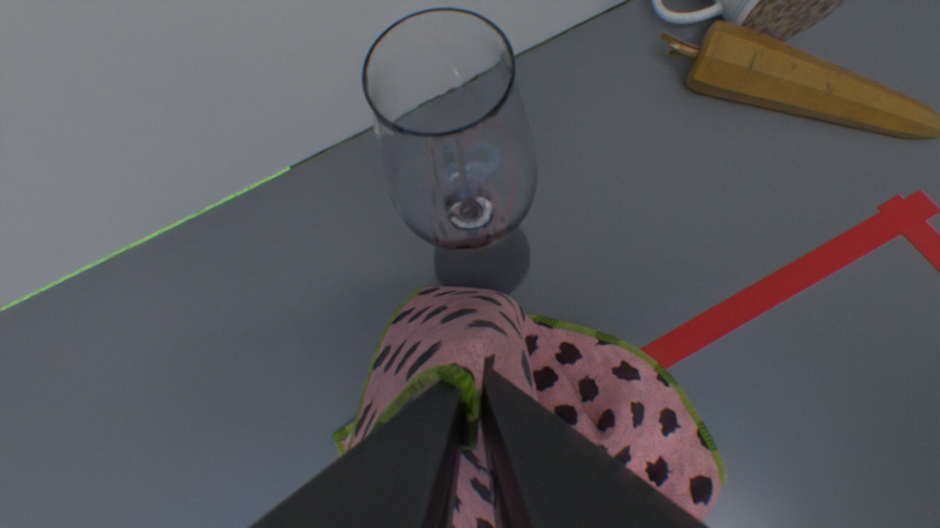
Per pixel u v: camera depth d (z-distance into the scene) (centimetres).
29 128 18.1
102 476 22.3
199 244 25.7
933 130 22.9
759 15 23.5
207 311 24.4
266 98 22.0
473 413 8.3
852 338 21.3
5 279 23.9
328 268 24.6
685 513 5.1
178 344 24.0
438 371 8.9
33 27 15.4
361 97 24.8
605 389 20.6
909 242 22.4
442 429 7.0
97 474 22.3
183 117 20.8
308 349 23.3
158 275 25.3
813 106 23.5
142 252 25.9
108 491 22.0
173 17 17.1
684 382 21.3
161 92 19.3
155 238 26.1
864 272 22.2
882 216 22.9
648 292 22.7
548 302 23.0
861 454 19.8
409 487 5.6
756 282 22.4
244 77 20.6
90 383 23.8
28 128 18.1
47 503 22.1
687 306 22.4
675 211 23.9
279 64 20.8
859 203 23.2
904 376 20.6
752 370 21.2
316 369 23.0
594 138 25.6
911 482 19.4
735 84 23.8
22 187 20.0
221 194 26.0
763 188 23.9
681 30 27.3
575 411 19.5
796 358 21.2
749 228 23.3
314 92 23.0
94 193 22.0
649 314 22.4
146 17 16.7
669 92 26.1
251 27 18.8
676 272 22.9
